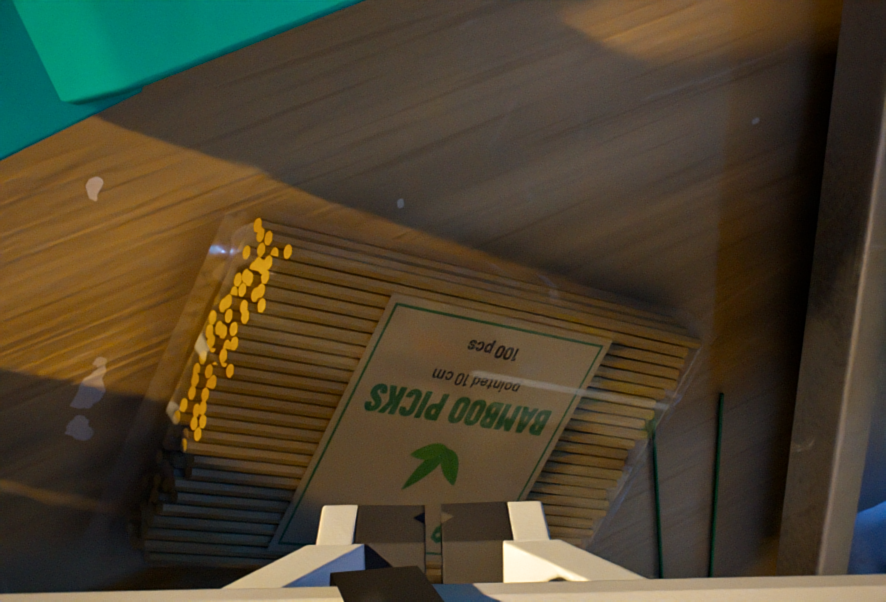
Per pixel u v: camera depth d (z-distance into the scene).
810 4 0.263
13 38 0.156
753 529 0.344
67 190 0.207
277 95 0.217
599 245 0.268
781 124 0.276
